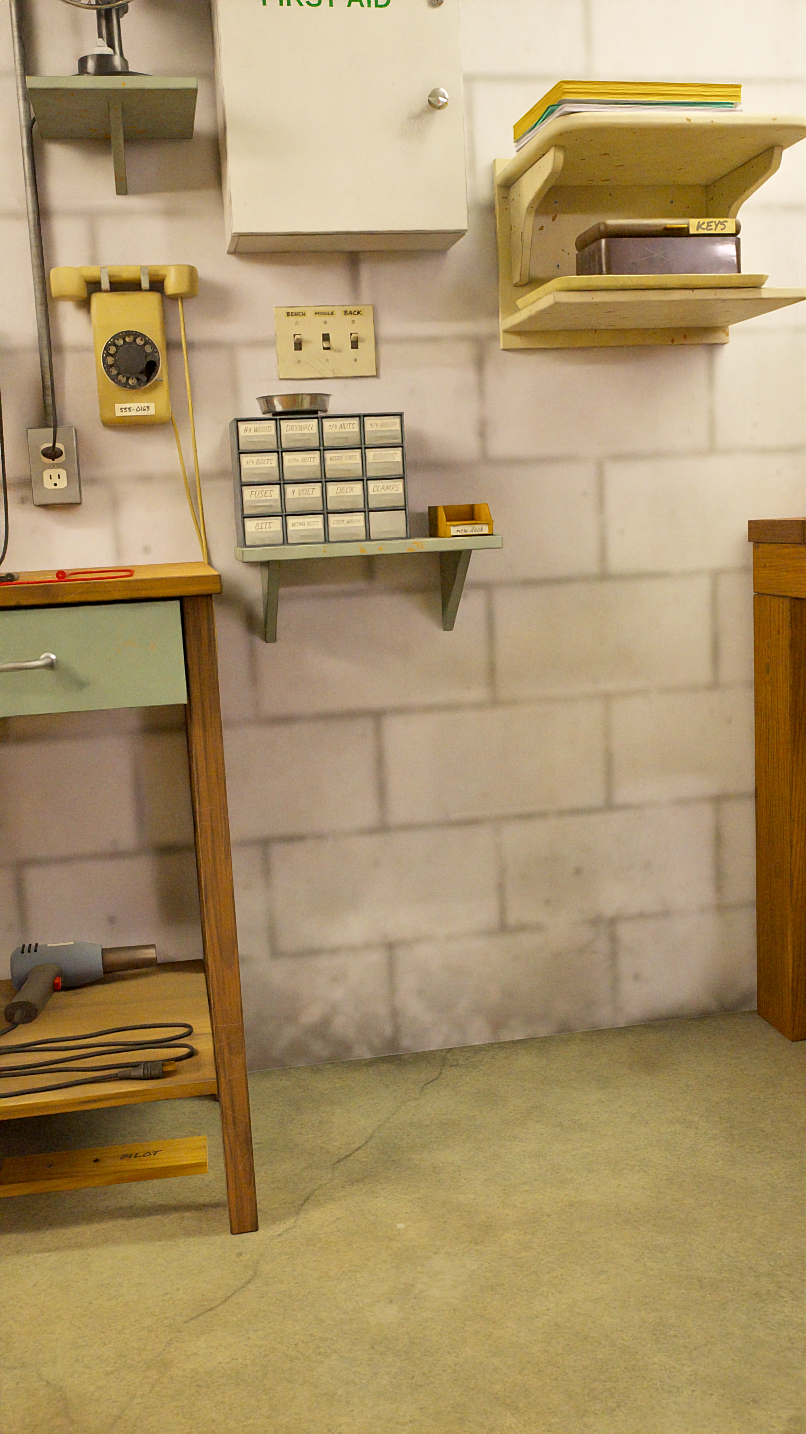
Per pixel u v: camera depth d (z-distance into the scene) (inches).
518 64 85.43
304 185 78.38
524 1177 75.46
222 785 67.30
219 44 76.73
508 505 89.42
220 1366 59.85
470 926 93.19
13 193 80.92
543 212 86.53
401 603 89.01
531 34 85.31
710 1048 91.84
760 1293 63.30
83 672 64.53
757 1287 63.80
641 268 76.19
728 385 91.10
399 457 81.80
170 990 83.26
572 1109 83.65
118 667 64.81
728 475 92.02
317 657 88.47
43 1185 76.32
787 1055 90.04
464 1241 69.15
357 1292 65.07
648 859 94.99
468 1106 84.81
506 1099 85.54
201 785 67.10
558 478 89.80
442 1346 60.51
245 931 90.22
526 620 90.80
